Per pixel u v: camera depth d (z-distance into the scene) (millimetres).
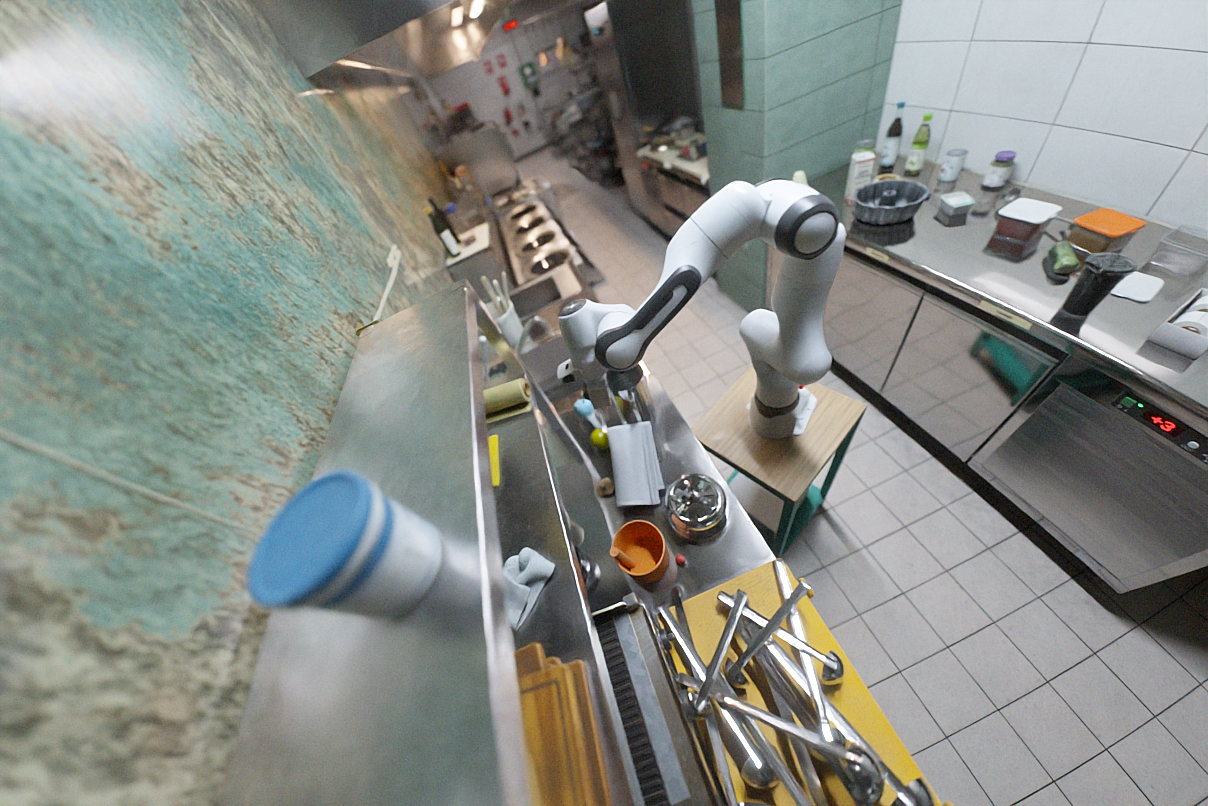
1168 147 891
